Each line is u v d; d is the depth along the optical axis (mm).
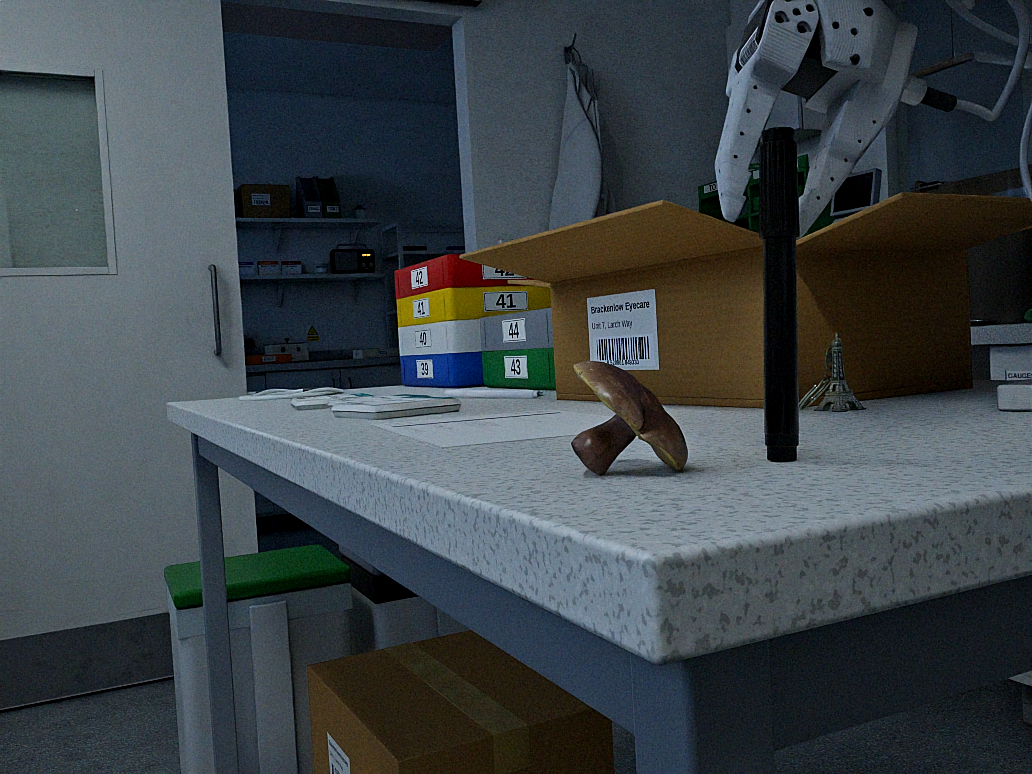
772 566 239
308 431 672
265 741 1502
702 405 698
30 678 2532
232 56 4762
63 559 2567
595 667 323
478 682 1231
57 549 2560
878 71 376
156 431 2671
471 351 1295
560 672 348
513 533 293
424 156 5827
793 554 243
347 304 5615
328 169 5559
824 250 640
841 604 250
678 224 610
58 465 2560
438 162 5868
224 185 2750
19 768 2146
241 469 1005
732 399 668
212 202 2735
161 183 2673
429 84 5463
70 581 2575
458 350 1287
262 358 4838
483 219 3176
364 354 5085
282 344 5133
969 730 2057
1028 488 286
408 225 5783
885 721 2129
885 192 3008
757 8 398
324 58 4879
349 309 5621
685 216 590
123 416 2632
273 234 5419
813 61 378
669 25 3510
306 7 2979
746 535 240
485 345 1238
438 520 355
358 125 5639
